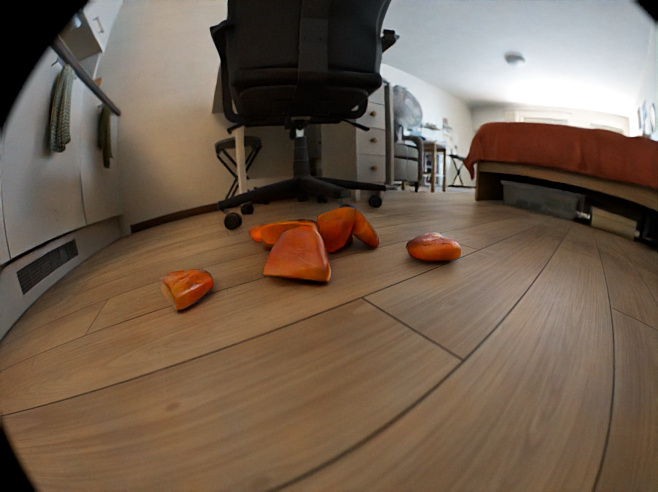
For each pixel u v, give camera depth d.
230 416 0.107
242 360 0.153
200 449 0.082
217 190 1.352
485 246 0.414
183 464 0.070
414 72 3.452
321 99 0.605
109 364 0.117
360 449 0.096
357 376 0.143
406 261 0.338
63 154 0.241
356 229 0.359
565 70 1.717
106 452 0.051
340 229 0.348
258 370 0.145
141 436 0.075
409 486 0.075
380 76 0.548
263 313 0.213
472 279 0.276
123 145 0.779
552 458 0.069
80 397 0.072
